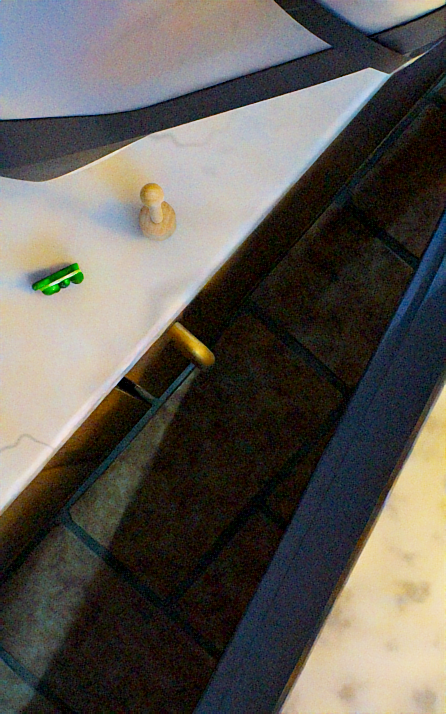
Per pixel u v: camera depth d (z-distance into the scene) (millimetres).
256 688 1600
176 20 529
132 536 1826
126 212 937
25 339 934
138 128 559
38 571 1824
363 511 1608
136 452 1830
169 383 1662
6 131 575
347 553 1606
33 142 575
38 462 932
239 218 937
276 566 1617
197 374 1834
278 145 939
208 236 937
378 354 1626
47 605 1822
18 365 933
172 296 935
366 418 1612
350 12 461
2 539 1244
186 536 1826
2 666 1819
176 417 1832
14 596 1822
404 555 961
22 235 936
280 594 1604
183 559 1825
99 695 1818
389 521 962
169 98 540
